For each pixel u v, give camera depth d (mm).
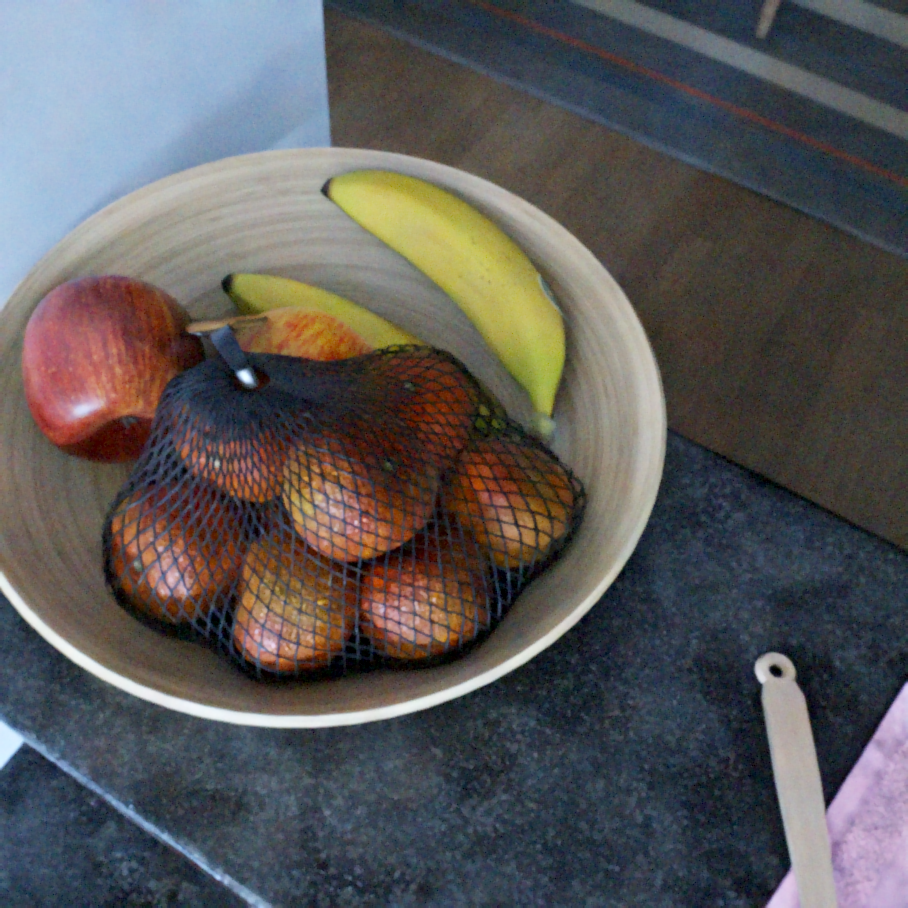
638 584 423
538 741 382
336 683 338
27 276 406
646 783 376
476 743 381
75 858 530
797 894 352
